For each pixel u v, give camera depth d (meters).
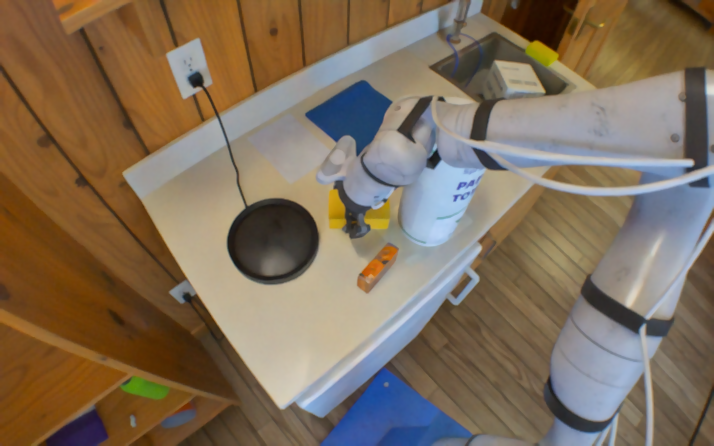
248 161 0.864
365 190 0.564
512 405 1.392
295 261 0.724
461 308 1.610
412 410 1.381
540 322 1.573
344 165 0.604
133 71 0.610
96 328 0.574
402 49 1.094
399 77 1.024
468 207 0.811
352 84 1.004
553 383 0.332
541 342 1.526
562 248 1.763
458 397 1.416
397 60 1.064
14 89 0.466
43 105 0.522
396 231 0.778
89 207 0.731
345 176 0.600
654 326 0.256
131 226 0.860
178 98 0.722
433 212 0.654
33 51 0.454
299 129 0.916
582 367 0.294
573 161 0.240
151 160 0.758
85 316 0.560
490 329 1.561
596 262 1.723
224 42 0.705
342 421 1.358
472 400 1.408
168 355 0.904
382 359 1.110
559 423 0.338
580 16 1.086
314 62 0.914
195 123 0.798
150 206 0.798
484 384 1.440
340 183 0.635
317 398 0.684
